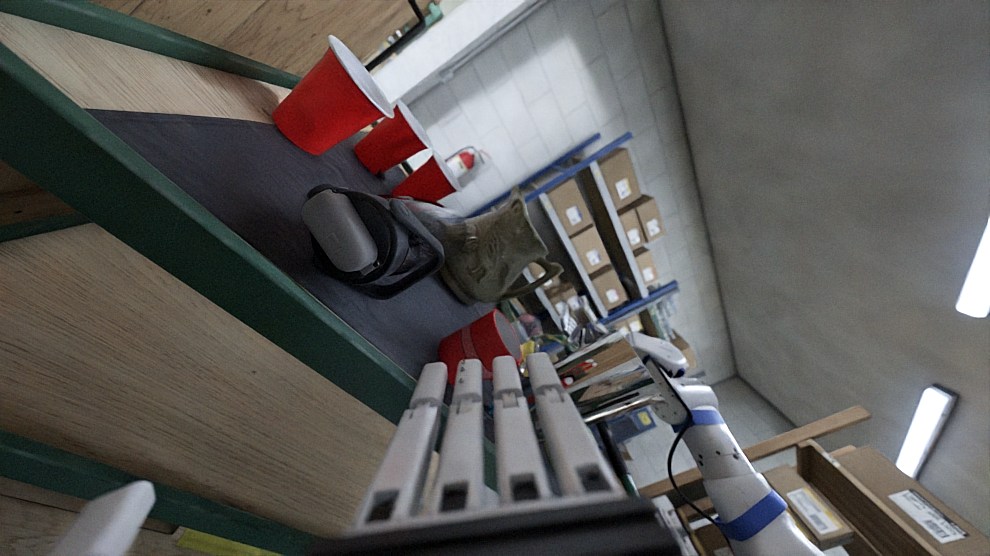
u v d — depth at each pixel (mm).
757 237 2073
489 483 341
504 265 489
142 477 283
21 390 259
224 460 354
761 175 1756
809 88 1277
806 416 2774
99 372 303
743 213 2072
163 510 297
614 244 2318
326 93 280
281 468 401
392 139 425
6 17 144
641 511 52
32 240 310
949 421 1512
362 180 414
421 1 740
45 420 261
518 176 2191
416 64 1519
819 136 1345
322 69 274
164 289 390
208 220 164
